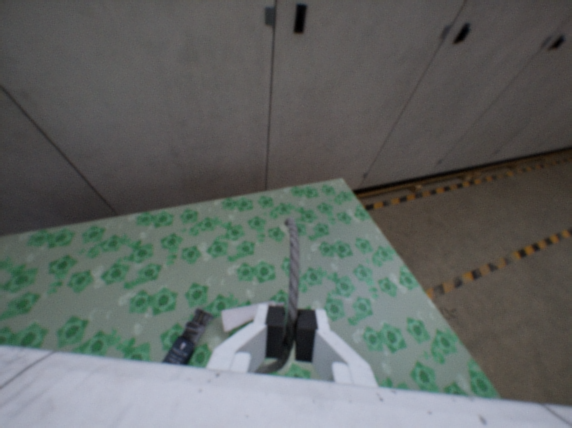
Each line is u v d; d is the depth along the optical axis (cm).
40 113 62.9
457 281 144.7
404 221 174.2
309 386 5.5
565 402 107.8
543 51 114.8
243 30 64.0
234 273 53.9
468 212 190.6
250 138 94.9
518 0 86.6
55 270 49.3
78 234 55.5
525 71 122.7
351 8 69.0
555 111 174.9
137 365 5.7
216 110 80.0
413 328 50.7
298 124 97.8
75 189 85.4
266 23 64.3
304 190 76.1
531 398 107.2
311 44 73.4
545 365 117.7
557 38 110.8
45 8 48.5
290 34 68.9
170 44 60.8
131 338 42.9
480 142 172.6
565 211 208.8
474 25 88.7
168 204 109.2
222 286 51.5
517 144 201.4
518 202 208.8
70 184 83.1
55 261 50.5
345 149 122.6
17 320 42.5
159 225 60.1
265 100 83.5
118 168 84.7
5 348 5.9
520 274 154.6
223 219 64.0
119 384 5.1
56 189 82.7
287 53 73.0
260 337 8.6
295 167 120.1
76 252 52.5
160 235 58.1
